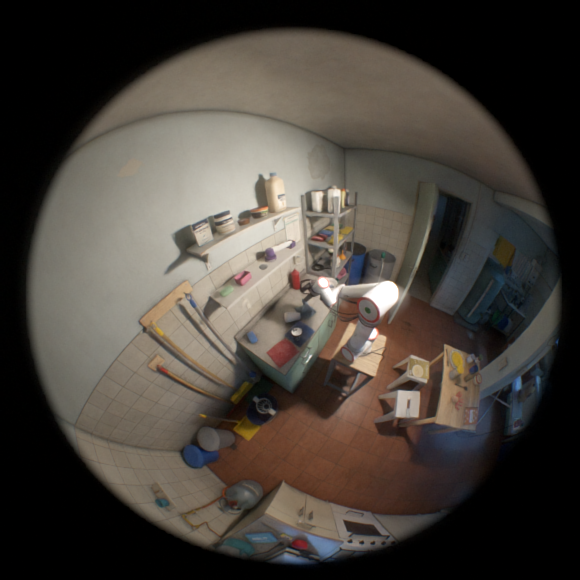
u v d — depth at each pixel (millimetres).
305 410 1384
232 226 656
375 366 889
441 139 315
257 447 1065
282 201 863
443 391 665
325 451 995
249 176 731
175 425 714
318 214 1242
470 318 1511
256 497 467
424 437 772
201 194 561
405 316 2135
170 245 540
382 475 608
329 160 1347
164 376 642
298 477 779
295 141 845
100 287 275
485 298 1150
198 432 872
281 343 1113
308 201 1338
